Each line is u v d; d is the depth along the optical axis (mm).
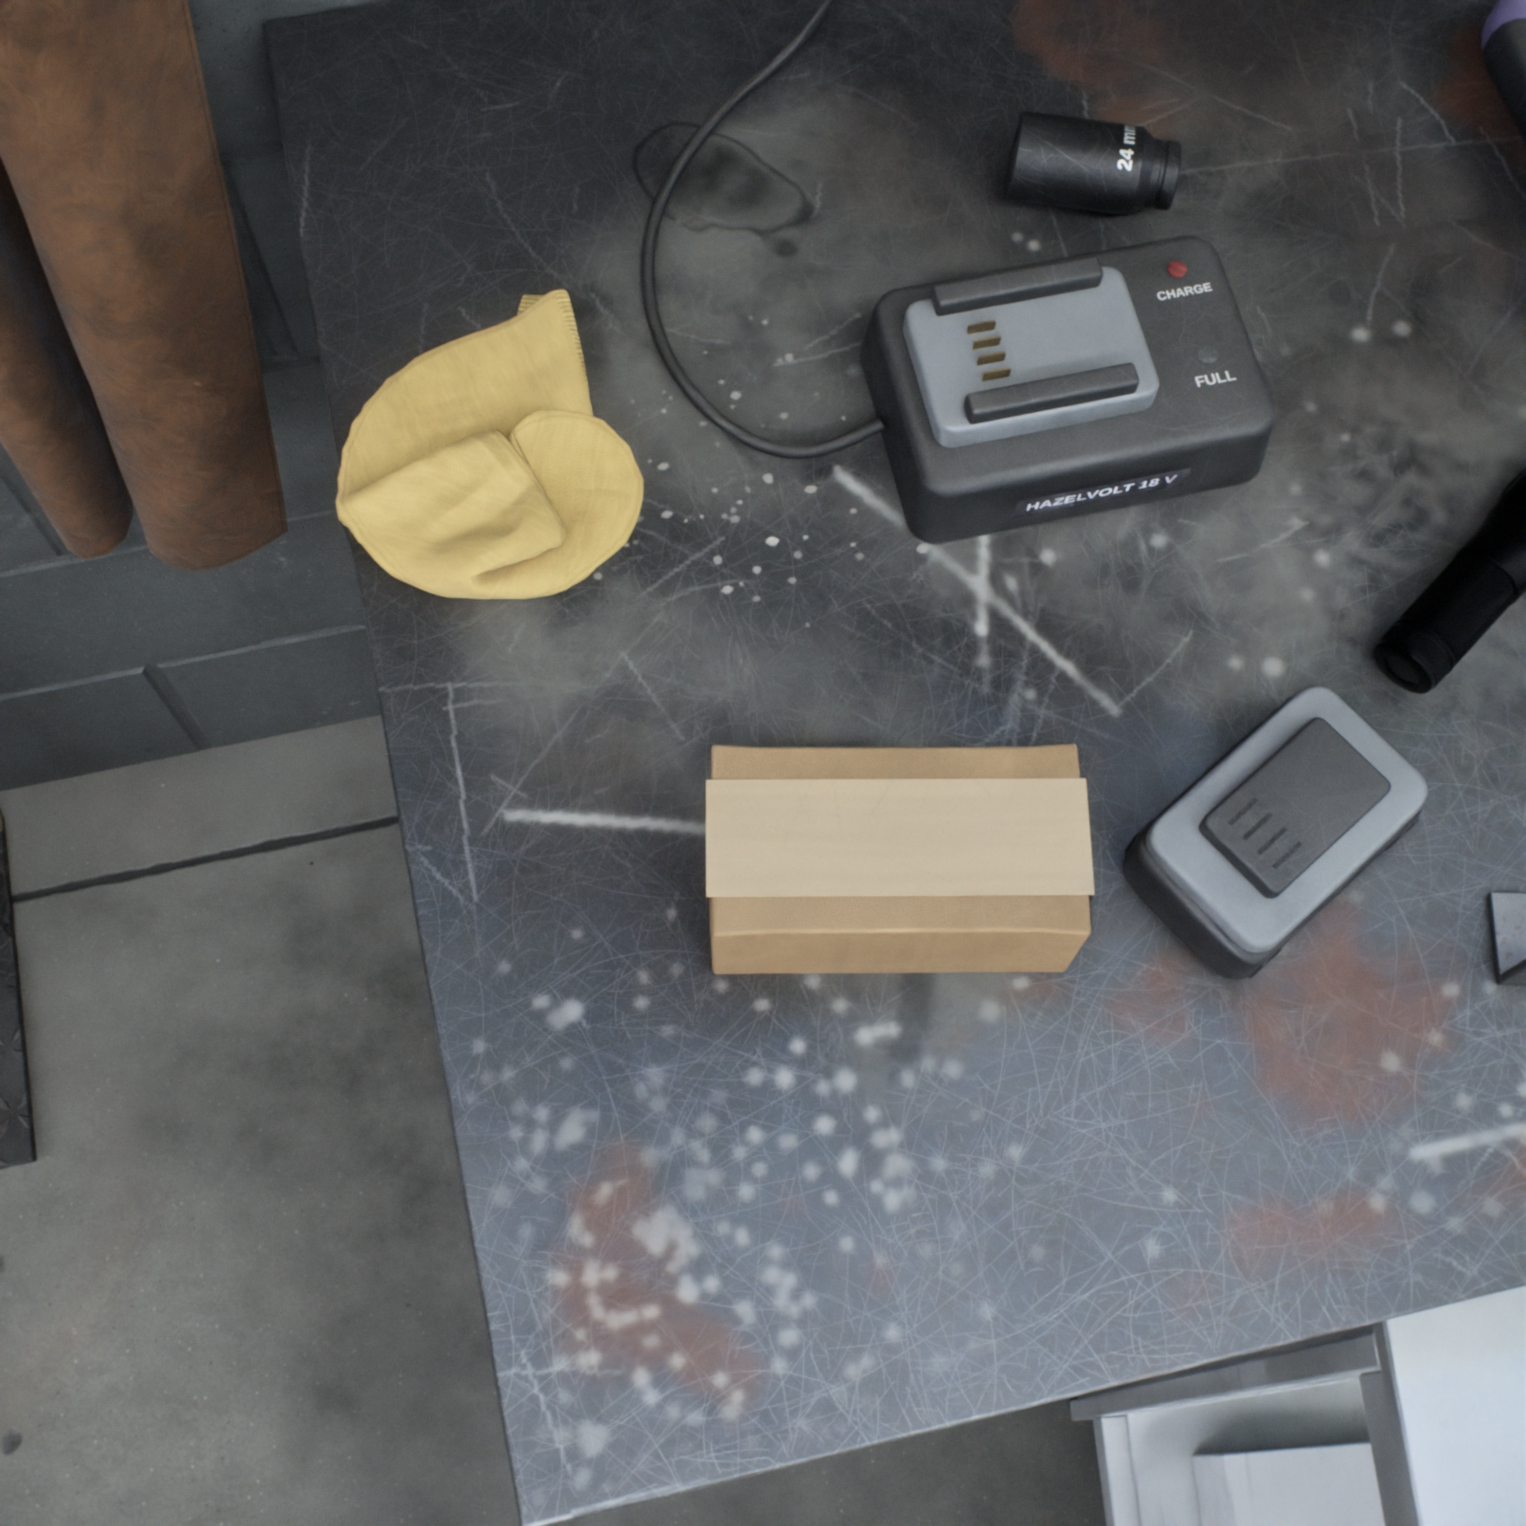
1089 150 896
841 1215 762
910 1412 737
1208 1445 1445
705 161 937
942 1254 758
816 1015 791
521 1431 731
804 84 956
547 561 850
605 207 928
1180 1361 746
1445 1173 773
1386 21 978
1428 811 828
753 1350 744
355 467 871
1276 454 888
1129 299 843
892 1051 786
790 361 900
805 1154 771
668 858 813
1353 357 907
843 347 903
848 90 955
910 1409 737
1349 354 908
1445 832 824
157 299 958
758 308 910
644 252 913
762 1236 759
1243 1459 1347
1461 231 933
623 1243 757
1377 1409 846
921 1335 747
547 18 967
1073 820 758
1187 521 875
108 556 1416
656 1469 728
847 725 836
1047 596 860
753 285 914
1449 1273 760
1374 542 873
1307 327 912
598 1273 752
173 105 905
